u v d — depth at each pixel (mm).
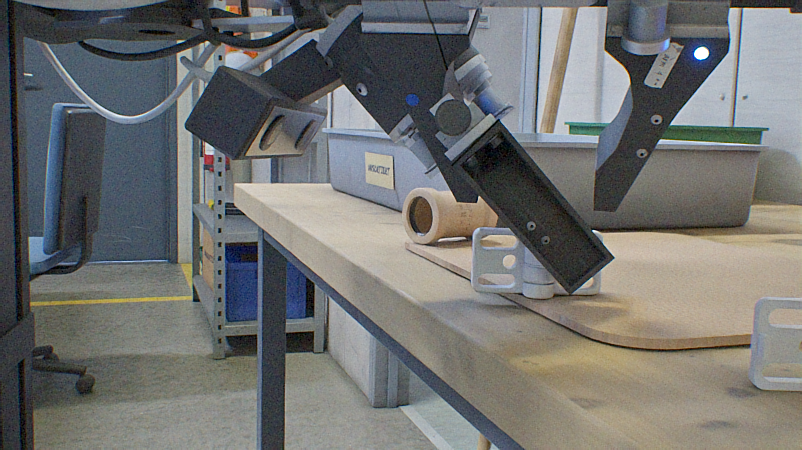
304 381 2803
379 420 2463
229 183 4934
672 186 679
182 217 4874
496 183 361
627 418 244
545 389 272
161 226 4892
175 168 4826
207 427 2370
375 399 2562
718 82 1080
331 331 3103
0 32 330
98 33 421
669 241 581
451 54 312
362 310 477
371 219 697
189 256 4915
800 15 949
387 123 373
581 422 250
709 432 235
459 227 535
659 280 435
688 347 319
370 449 2247
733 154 694
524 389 285
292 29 371
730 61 1058
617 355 310
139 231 4857
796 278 452
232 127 332
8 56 340
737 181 701
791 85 963
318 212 736
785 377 289
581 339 331
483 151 361
